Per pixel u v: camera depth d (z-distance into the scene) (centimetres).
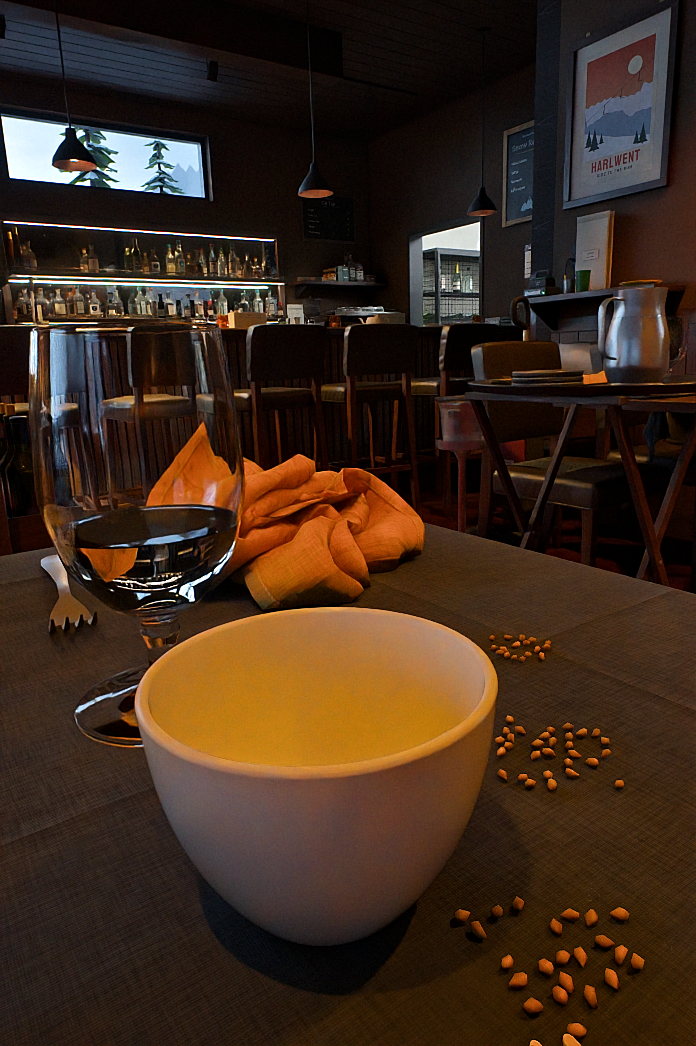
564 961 16.4
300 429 453.7
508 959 16.4
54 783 24.7
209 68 483.9
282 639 22.5
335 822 14.1
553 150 348.9
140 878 19.9
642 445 303.4
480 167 591.8
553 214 355.1
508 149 563.4
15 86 527.1
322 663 22.8
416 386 390.1
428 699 21.2
